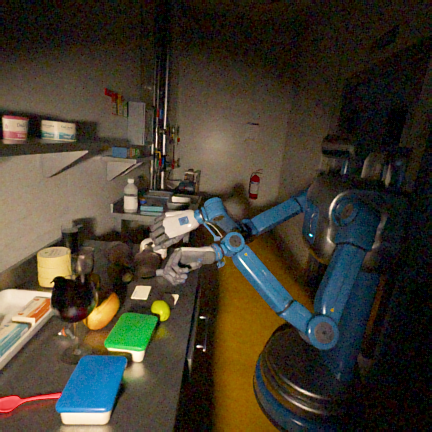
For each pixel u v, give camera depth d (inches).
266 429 56.97
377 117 173.53
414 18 63.67
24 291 35.08
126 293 39.97
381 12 78.08
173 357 29.31
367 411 63.34
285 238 155.31
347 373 57.13
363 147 46.03
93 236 68.58
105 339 30.82
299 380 56.13
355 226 40.50
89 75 58.69
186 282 44.72
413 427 60.68
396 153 45.90
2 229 38.54
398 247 46.89
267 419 59.08
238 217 191.02
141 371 27.18
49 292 38.31
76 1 51.15
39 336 30.27
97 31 60.30
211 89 169.18
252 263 38.99
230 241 39.18
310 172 124.43
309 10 142.03
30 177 43.27
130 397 24.40
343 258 39.79
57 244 47.78
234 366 72.14
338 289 38.65
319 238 49.50
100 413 21.35
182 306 38.28
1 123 30.08
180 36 160.37
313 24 142.04
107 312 32.25
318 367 60.02
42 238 47.89
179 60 164.22
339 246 41.54
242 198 187.63
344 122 99.37
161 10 98.53
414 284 64.86
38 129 39.68
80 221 61.07
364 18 87.79
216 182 184.67
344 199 45.86
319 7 134.88
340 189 46.40
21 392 23.83
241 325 88.64
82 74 55.81
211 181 184.49
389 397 67.66
